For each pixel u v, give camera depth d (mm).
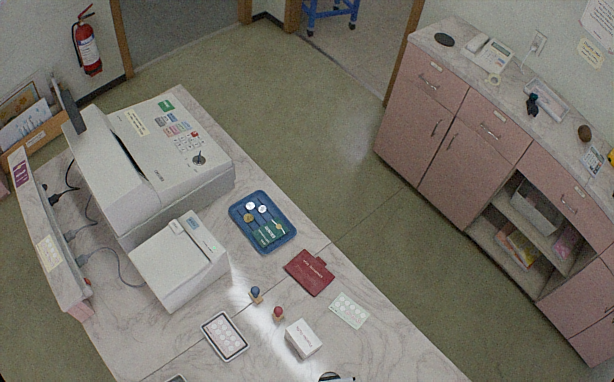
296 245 1033
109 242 977
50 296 1702
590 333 1545
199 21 3060
